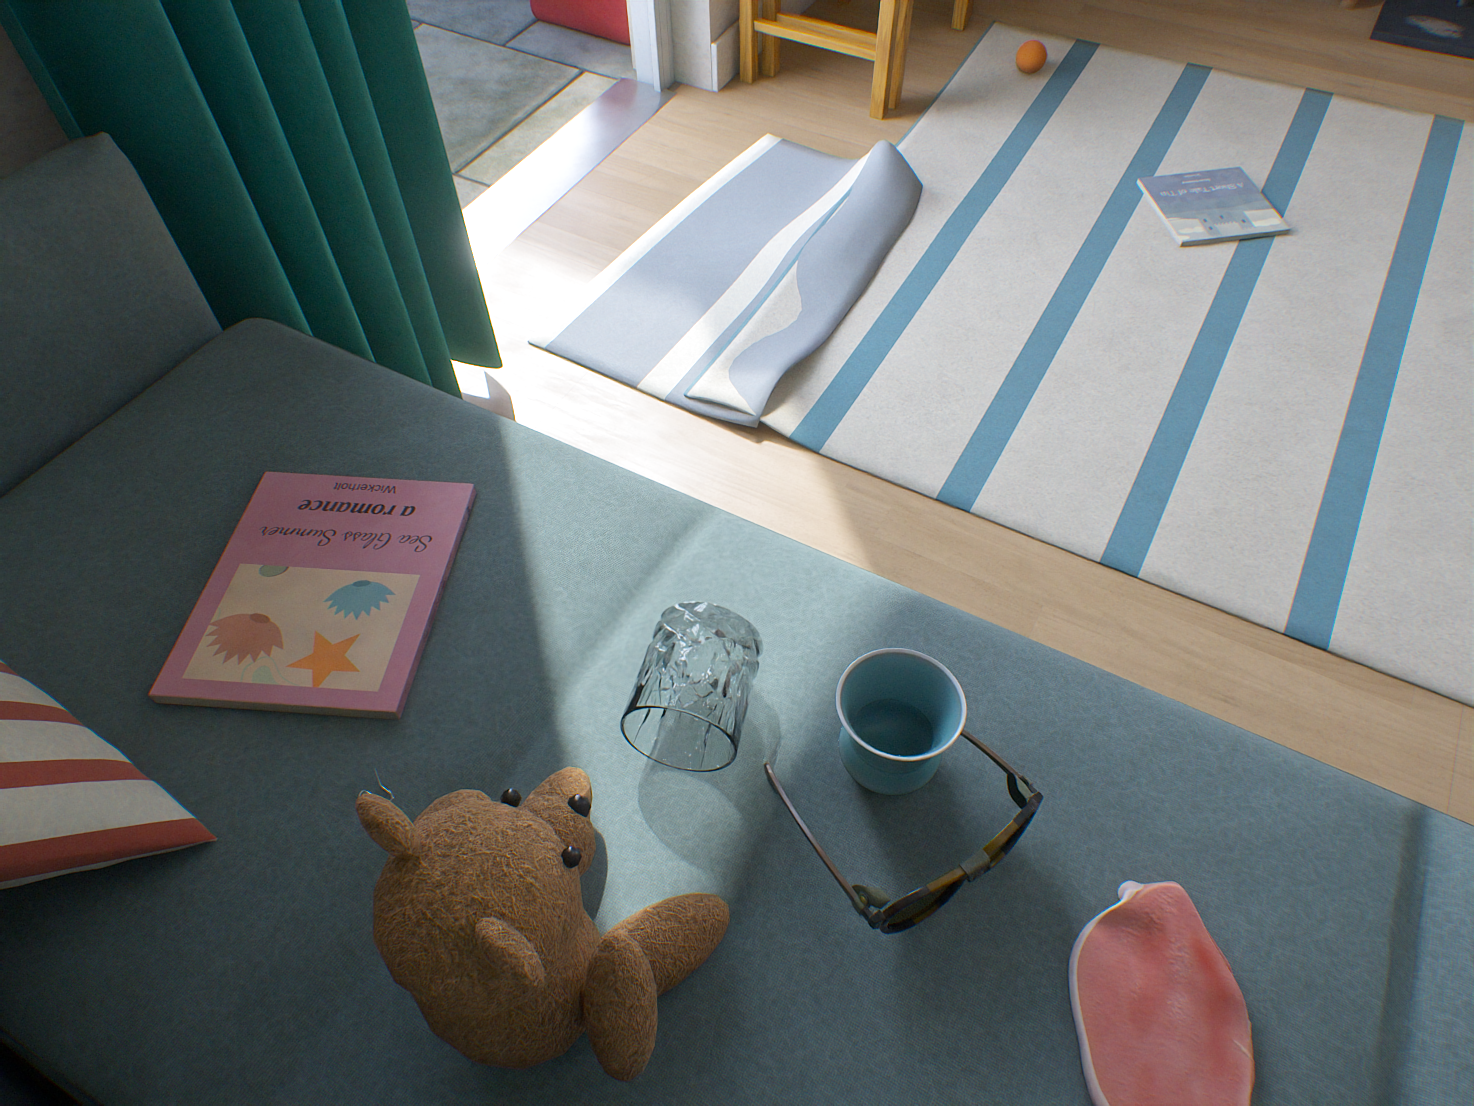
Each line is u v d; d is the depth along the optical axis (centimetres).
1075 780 72.8
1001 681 78.2
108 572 85.7
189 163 103.1
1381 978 64.6
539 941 46.7
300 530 86.3
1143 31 230.0
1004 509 145.4
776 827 70.6
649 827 70.6
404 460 93.1
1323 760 121.8
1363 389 159.0
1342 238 182.1
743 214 189.4
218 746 75.3
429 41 232.3
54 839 60.7
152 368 104.1
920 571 139.6
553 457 93.5
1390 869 69.3
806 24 209.1
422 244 144.0
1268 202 187.2
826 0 241.9
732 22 214.6
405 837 45.9
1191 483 147.8
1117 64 220.4
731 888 68.0
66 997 65.7
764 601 83.2
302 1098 61.9
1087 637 132.7
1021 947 65.6
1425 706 126.1
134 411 98.4
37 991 66.1
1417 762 121.6
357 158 122.9
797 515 146.0
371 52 122.0
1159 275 176.8
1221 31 229.2
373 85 125.7
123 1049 63.9
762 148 202.9
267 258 111.6
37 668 80.2
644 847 69.7
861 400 159.3
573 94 217.7
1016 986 64.2
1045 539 141.9
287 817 71.8
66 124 98.6
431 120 127.6
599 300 175.1
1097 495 146.7
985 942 65.8
